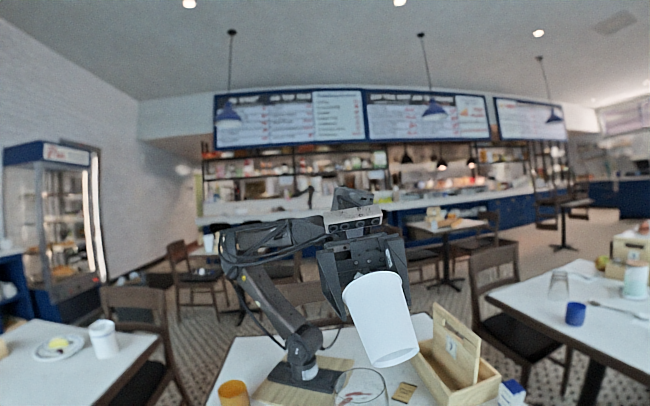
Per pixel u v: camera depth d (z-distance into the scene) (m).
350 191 0.427
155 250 3.965
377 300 0.252
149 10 1.746
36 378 0.307
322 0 2.090
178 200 5.132
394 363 0.238
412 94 4.342
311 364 0.488
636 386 0.607
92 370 0.419
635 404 0.524
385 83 4.248
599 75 3.369
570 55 2.865
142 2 1.622
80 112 2.292
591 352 0.397
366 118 4.124
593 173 5.739
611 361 0.338
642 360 0.284
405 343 0.214
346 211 0.376
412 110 4.322
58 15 1.330
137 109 3.612
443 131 4.400
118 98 3.069
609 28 2.008
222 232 0.557
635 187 3.316
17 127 1.390
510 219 4.867
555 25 2.232
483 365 0.425
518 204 4.916
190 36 2.305
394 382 0.482
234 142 3.780
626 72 3.037
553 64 3.232
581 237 3.270
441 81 4.193
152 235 3.936
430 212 2.874
